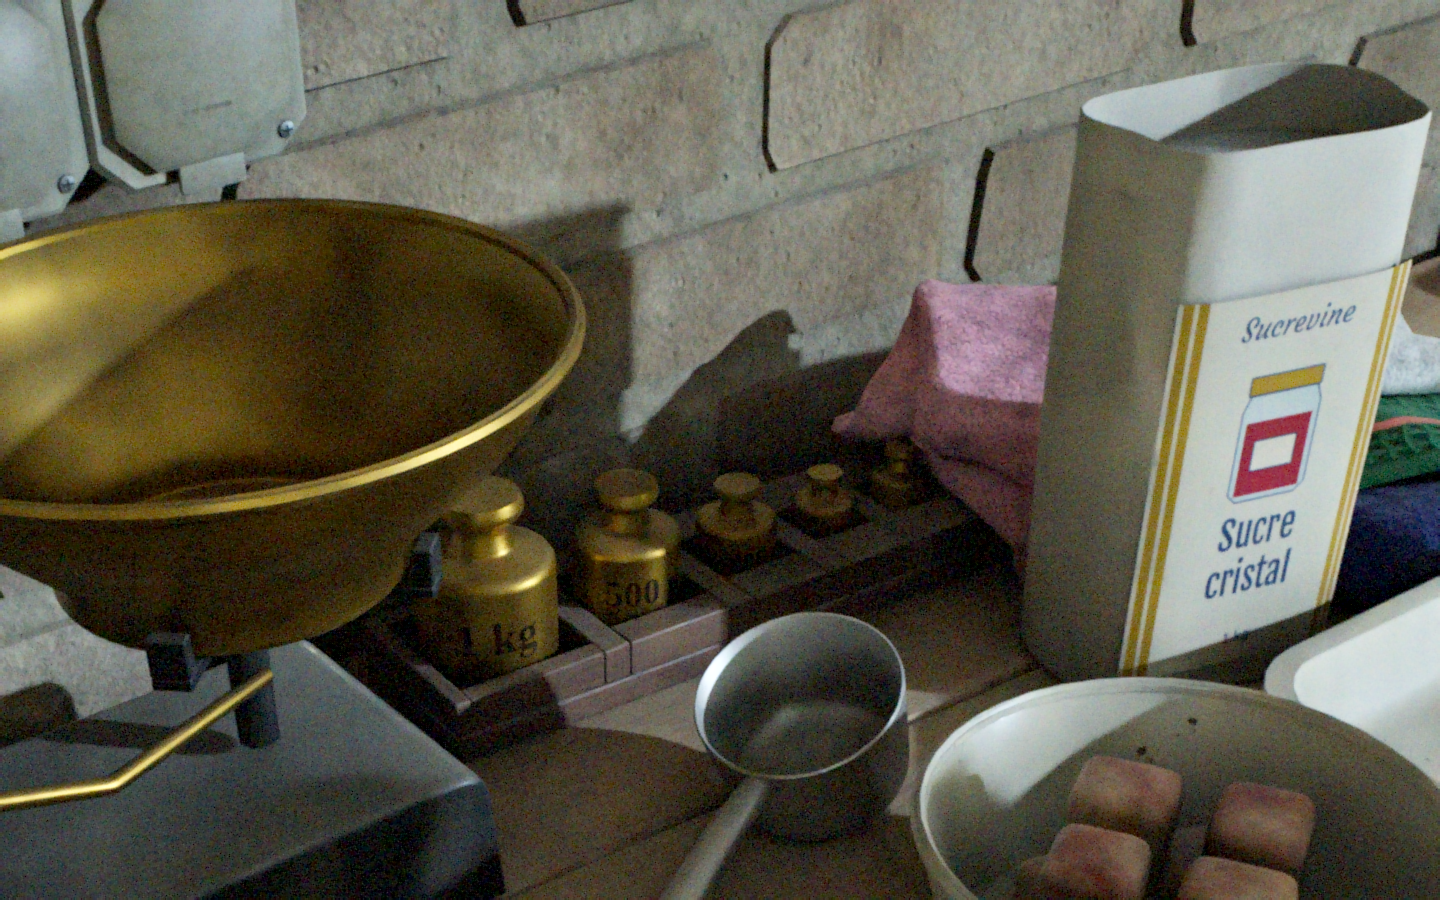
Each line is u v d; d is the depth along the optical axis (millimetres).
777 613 746
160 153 586
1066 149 861
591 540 728
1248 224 604
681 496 846
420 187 705
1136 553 671
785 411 855
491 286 592
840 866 649
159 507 465
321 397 621
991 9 803
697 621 728
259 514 472
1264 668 714
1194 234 605
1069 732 625
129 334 626
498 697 699
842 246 823
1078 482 683
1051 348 678
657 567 726
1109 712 623
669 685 738
